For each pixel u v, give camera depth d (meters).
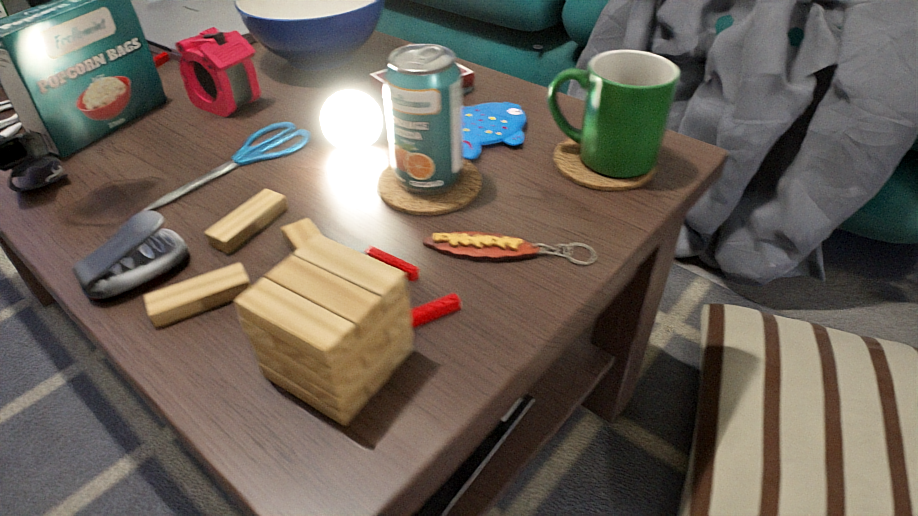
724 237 1.035
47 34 0.578
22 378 0.952
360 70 0.778
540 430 0.706
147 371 0.417
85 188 0.590
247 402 0.396
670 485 0.797
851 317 1.020
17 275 1.139
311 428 0.381
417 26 1.427
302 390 0.386
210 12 0.908
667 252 0.674
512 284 0.475
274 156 0.619
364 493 0.347
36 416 0.897
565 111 0.684
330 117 0.590
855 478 0.676
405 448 0.369
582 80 0.549
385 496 0.346
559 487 0.800
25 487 0.810
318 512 0.339
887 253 1.141
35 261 0.508
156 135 0.665
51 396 0.925
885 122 0.808
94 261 0.466
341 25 0.705
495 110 0.663
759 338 0.839
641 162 0.557
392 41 0.848
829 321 1.015
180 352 0.429
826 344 0.827
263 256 0.506
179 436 0.391
